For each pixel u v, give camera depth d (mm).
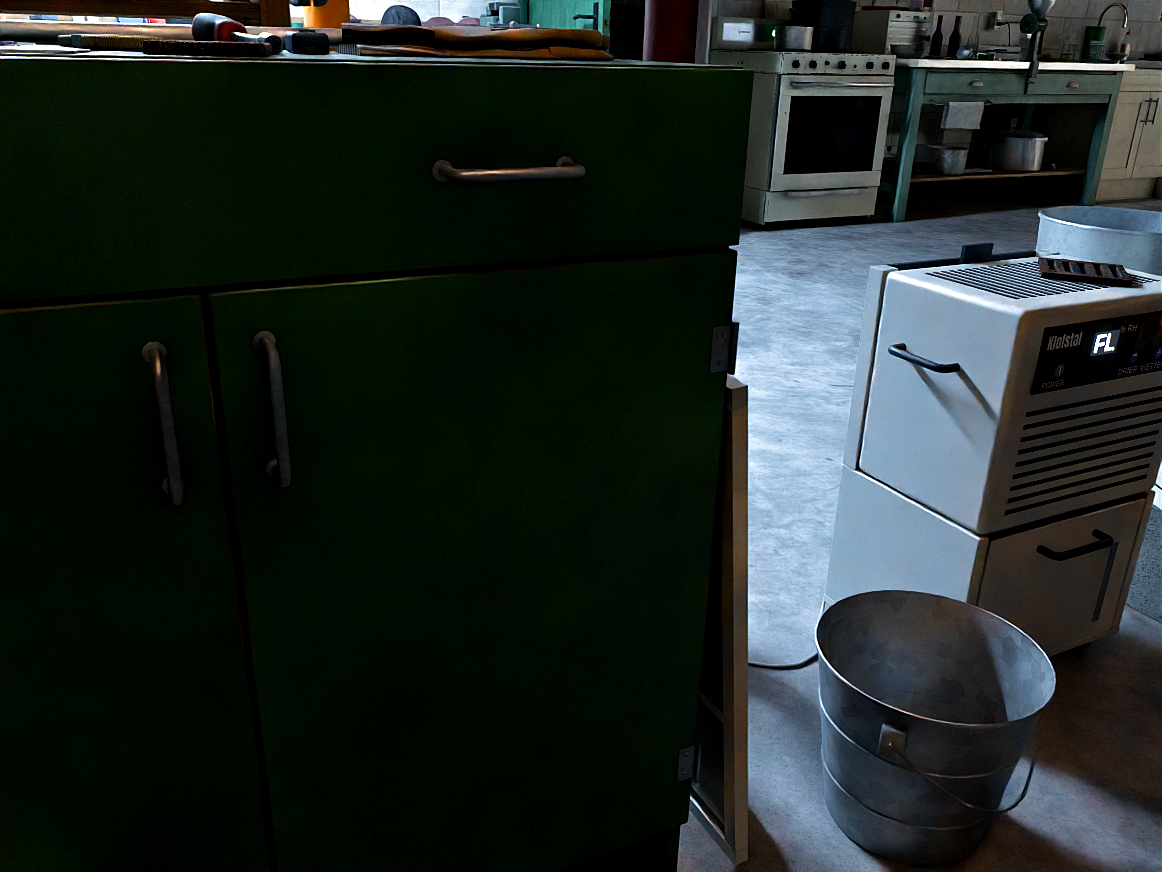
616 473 878
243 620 850
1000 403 1251
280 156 654
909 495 1424
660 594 955
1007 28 6358
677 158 794
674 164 794
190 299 659
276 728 808
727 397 910
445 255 732
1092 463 1373
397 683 848
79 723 728
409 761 884
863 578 1539
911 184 6448
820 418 2572
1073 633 1509
